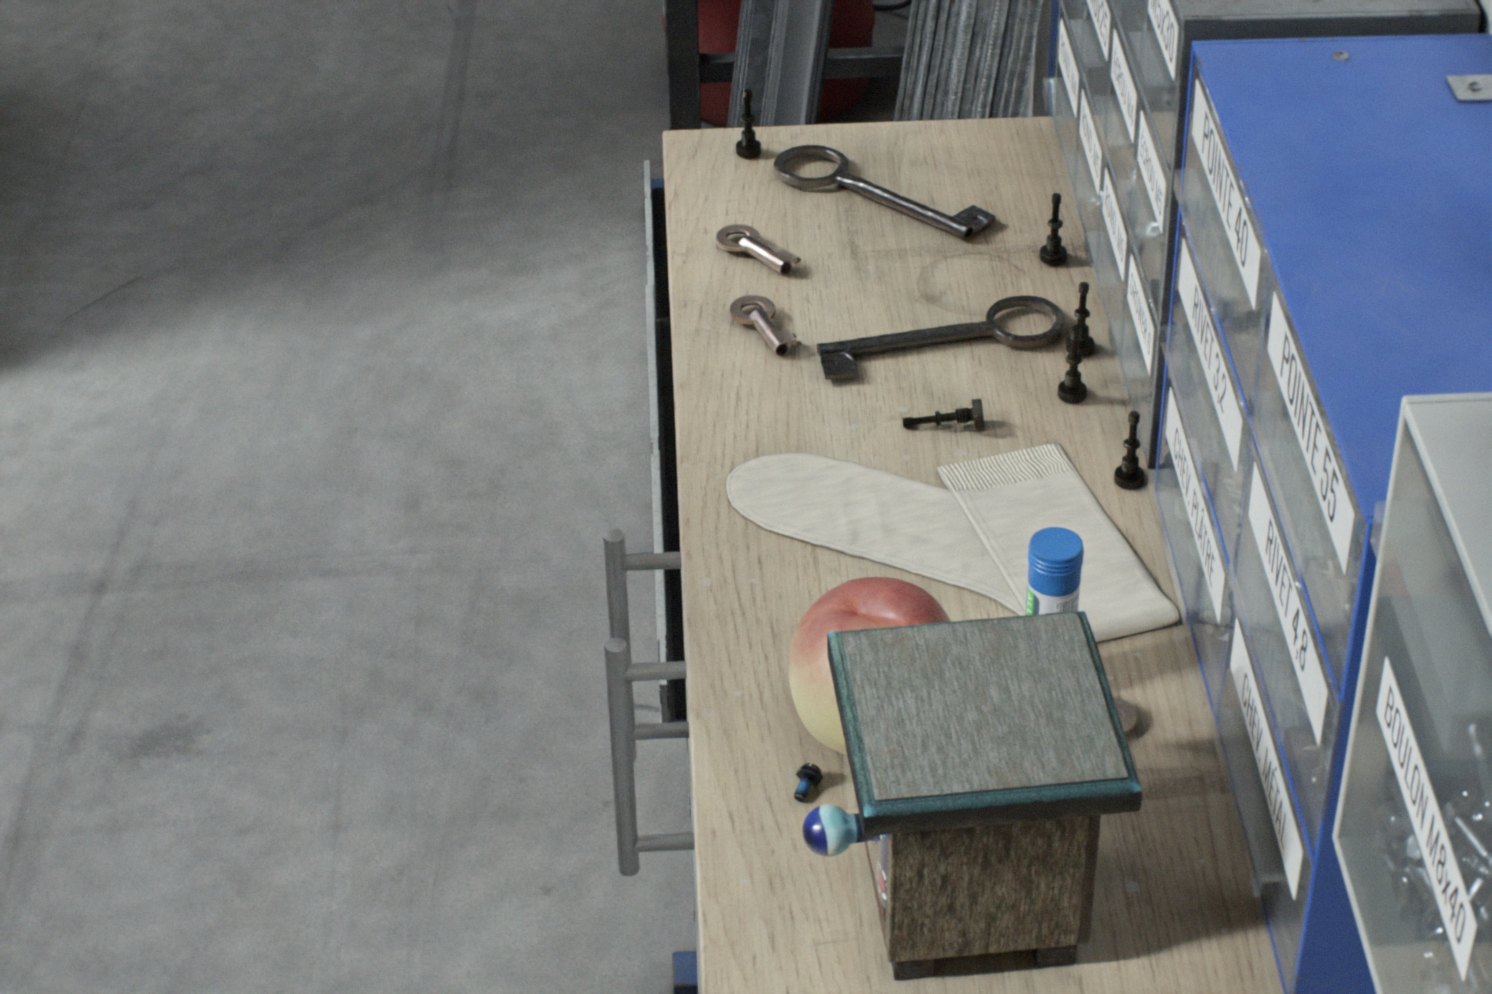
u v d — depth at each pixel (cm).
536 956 239.9
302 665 271.3
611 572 154.9
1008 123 177.7
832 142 176.2
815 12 275.4
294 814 254.6
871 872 122.0
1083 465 148.6
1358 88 126.3
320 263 329.1
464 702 266.5
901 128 177.4
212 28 377.6
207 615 277.7
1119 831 126.6
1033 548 128.2
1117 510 145.5
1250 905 122.6
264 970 239.1
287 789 257.3
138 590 281.1
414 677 269.5
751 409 153.4
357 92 362.0
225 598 279.8
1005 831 113.9
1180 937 121.2
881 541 143.5
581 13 377.8
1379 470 103.3
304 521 289.5
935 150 175.1
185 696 268.0
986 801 111.2
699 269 164.8
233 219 337.6
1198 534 134.1
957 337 157.6
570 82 362.5
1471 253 115.0
